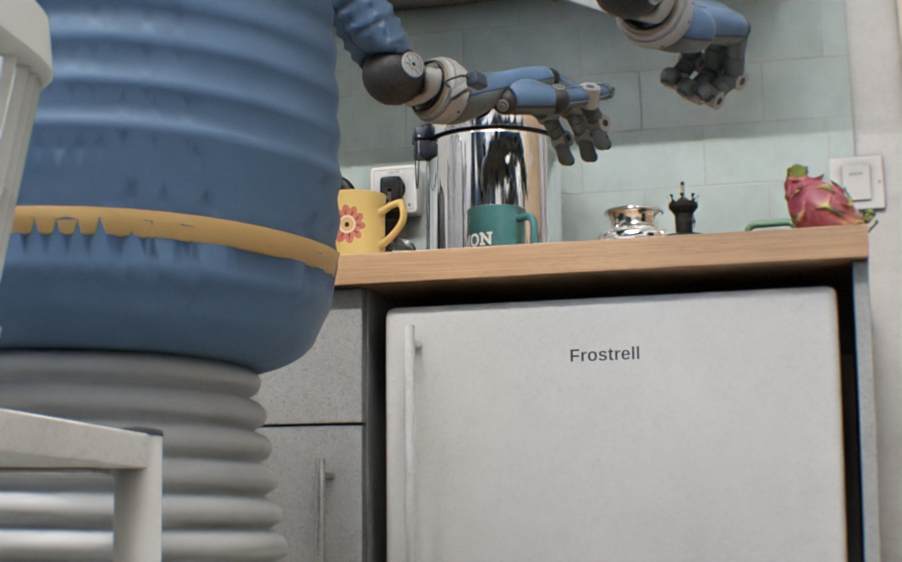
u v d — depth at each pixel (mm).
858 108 2333
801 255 1696
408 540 1749
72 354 1119
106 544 1078
